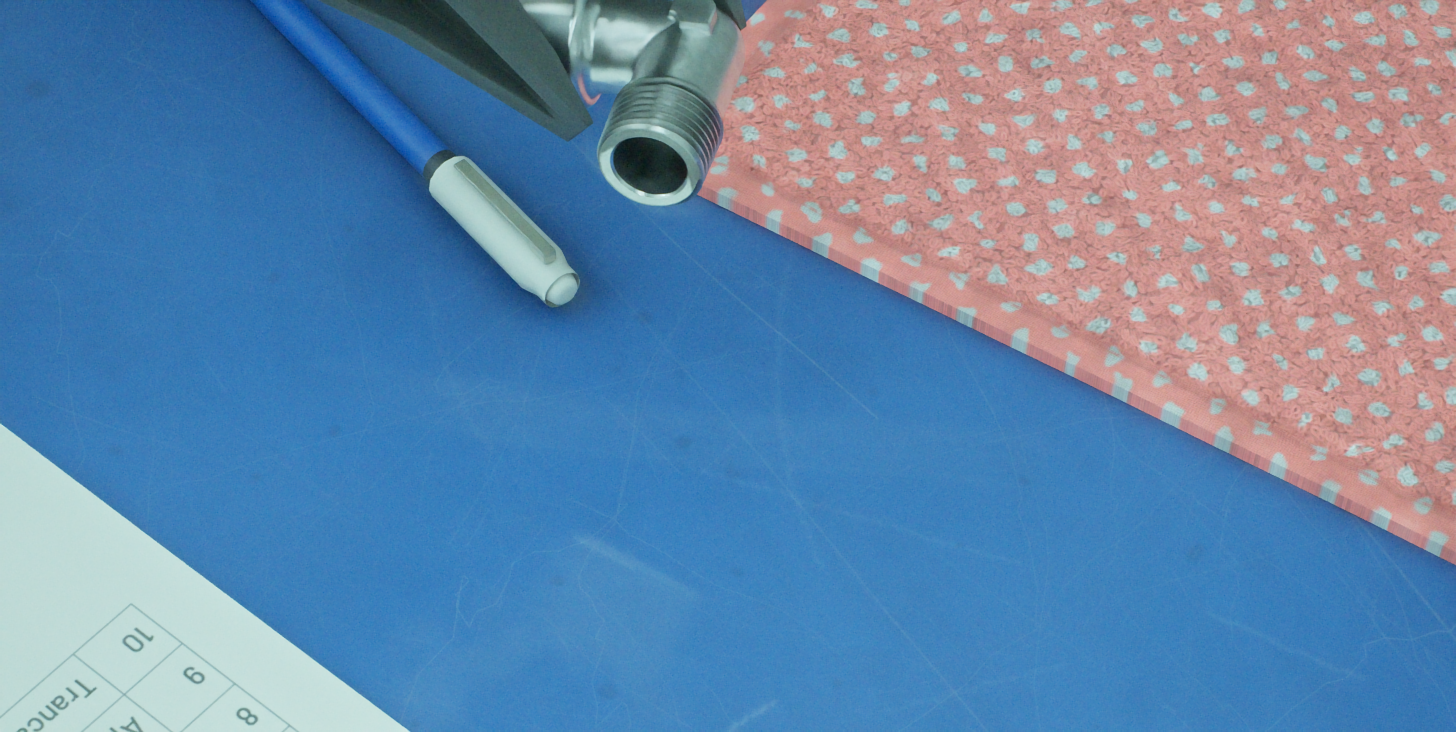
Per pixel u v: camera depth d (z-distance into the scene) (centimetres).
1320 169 71.6
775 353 68.5
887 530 65.5
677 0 58.2
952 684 63.2
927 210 70.6
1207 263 69.7
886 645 63.7
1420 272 69.7
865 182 71.1
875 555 65.1
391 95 71.9
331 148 72.2
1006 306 68.9
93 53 74.1
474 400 67.6
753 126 72.2
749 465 66.6
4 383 67.8
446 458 66.6
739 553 65.1
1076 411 67.6
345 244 70.4
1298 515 65.9
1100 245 70.0
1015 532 65.5
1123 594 64.6
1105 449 66.9
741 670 63.3
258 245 70.3
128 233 70.5
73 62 73.9
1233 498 66.2
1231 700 63.0
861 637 63.9
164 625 63.8
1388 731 62.5
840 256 69.9
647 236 70.6
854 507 65.9
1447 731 62.5
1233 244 70.1
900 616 64.2
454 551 65.1
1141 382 67.6
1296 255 69.9
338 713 62.5
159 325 68.8
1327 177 71.4
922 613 64.2
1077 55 73.8
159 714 62.4
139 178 71.6
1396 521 65.3
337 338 68.6
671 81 56.7
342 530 65.4
